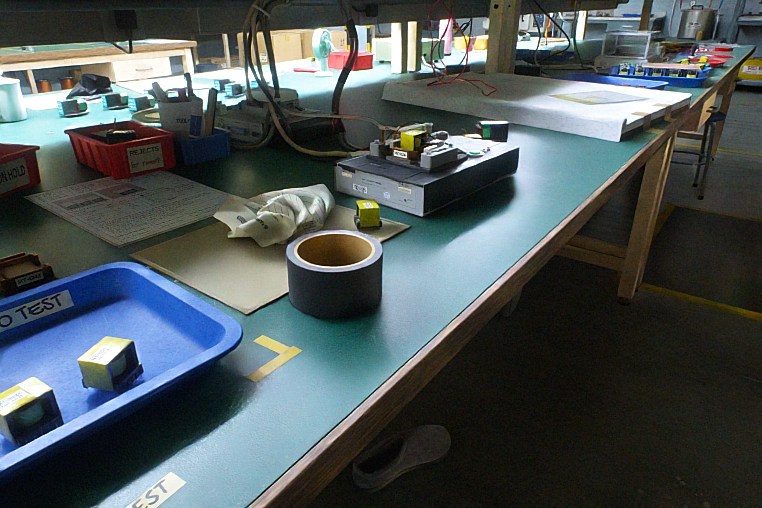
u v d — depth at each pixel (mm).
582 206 801
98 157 938
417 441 1285
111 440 379
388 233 705
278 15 1328
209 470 355
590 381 1588
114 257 646
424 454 1284
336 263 591
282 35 4740
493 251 659
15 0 798
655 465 1303
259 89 1179
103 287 550
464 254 652
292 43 4860
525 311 1943
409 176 768
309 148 1112
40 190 872
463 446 1359
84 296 537
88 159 977
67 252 659
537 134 1221
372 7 1561
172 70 6732
